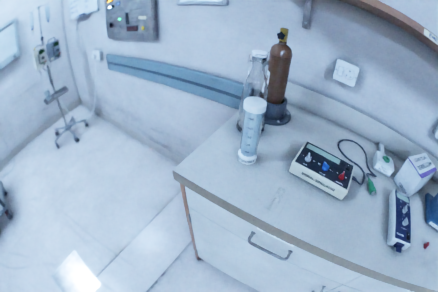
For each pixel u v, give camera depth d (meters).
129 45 1.282
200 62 1.062
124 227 1.357
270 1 0.664
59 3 1.406
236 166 0.620
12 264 0.809
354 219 0.484
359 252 0.409
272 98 0.746
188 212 0.778
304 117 0.829
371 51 0.556
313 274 0.561
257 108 0.493
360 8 0.474
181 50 1.077
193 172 0.598
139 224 1.390
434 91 0.432
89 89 2.143
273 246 0.580
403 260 0.357
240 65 0.947
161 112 1.531
